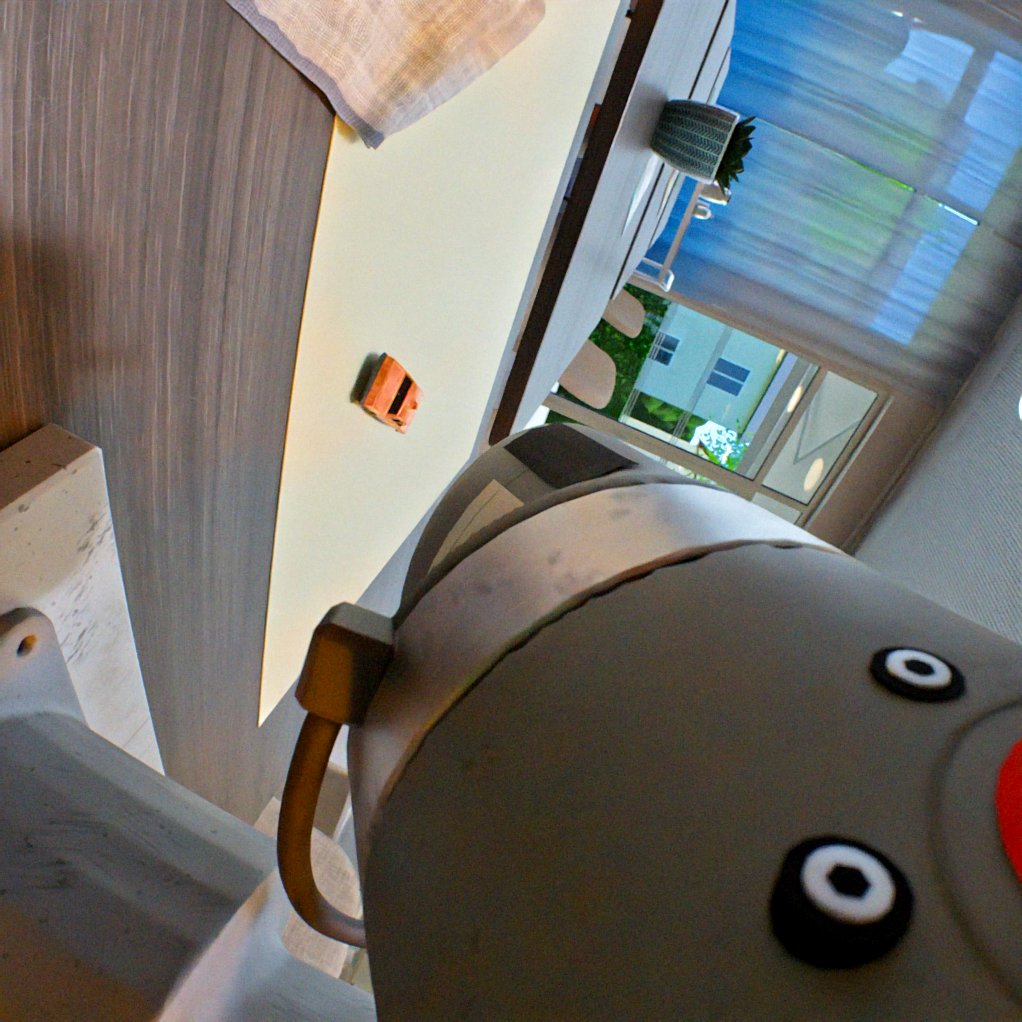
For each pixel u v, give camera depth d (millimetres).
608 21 451
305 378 254
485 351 548
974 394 4273
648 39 658
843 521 5325
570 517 73
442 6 184
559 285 819
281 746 443
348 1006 118
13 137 98
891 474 5016
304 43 159
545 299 832
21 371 123
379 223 257
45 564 129
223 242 171
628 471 91
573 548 66
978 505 3737
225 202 164
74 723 141
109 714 176
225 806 371
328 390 280
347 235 236
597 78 504
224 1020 100
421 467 504
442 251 342
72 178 115
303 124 180
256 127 161
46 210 112
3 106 93
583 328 1349
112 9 103
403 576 620
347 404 308
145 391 166
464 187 330
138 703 191
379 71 189
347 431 322
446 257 352
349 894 797
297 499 297
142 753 205
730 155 1042
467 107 286
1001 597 3178
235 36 137
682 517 69
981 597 3353
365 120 195
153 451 180
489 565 71
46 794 108
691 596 53
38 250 114
